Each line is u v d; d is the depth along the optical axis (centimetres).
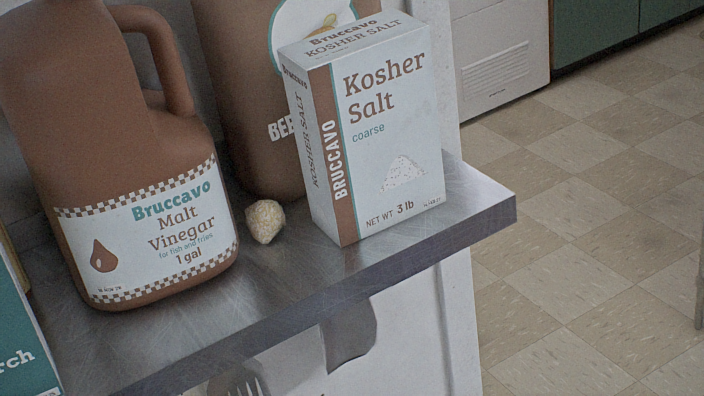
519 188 344.9
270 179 91.5
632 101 388.1
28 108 70.3
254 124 88.2
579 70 418.9
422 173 87.2
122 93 71.9
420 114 83.9
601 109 386.2
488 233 90.2
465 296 132.5
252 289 82.9
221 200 82.2
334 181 82.2
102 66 70.3
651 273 293.5
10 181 90.0
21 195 91.2
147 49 91.7
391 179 85.5
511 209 90.5
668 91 390.9
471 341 137.7
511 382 262.1
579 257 305.4
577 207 329.4
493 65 382.5
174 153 76.6
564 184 342.9
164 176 77.0
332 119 79.1
